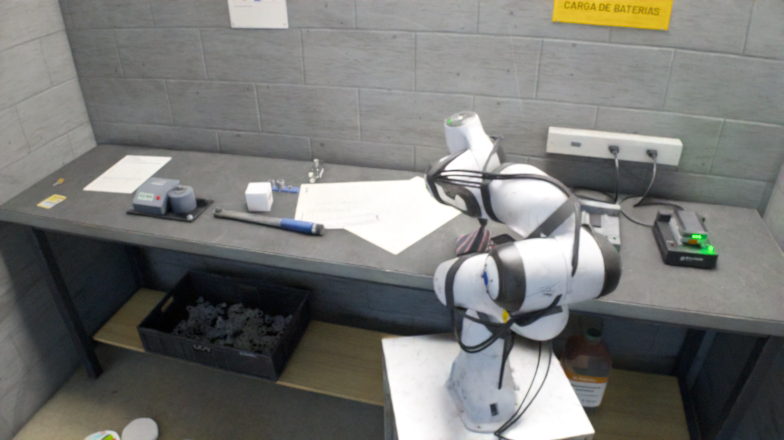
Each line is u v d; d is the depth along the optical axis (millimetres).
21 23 1818
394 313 2334
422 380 1340
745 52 1449
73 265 2240
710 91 1534
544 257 784
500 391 1202
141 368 2319
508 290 779
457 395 1283
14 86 1835
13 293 1937
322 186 1850
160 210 1681
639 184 1748
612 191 1787
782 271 1368
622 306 1296
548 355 1399
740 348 1722
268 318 2236
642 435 1737
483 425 1205
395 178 1891
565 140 1691
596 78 1613
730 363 1784
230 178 1923
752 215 1626
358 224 1630
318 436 2014
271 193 1755
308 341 2187
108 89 2123
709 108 1560
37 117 1960
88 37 2018
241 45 1870
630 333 2064
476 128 1150
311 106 1924
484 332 1170
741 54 1455
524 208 826
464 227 1605
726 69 1489
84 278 2313
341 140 1964
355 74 1818
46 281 1985
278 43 1831
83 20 1983
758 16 1390
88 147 2250
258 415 2102
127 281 2608
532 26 1586
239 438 2006
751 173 1621
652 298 1297
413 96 1804
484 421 1205
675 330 2001
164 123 2136
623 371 1992
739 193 1665
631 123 1653
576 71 1619
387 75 1790
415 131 1868
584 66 1605
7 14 1753
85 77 2122
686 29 1467
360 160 1986
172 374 2290
